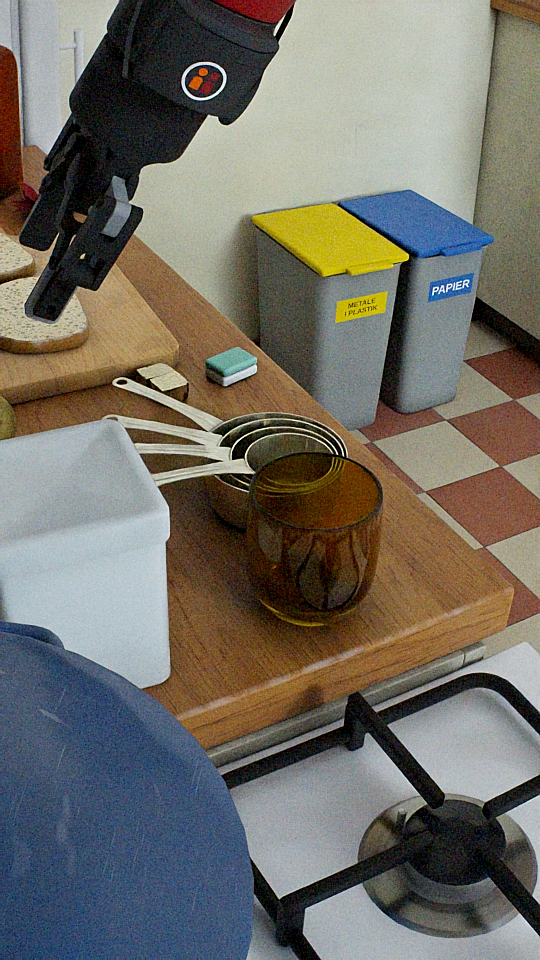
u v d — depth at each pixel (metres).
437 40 2.389
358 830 0.608
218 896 0.350
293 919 0.527
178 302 1.009
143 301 0.970
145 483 0.575
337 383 2.361
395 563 0.724
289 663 0.647
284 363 2.447
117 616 0.583
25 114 1.344
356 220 2.373
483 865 0.548
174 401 0.791
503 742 0.665
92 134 0.589
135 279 1.045
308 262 2.199
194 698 0.621
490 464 2.387
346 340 2.302
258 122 2.288
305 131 2.358
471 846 0.570
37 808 0.364
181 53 0.528
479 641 0.728
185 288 1.033
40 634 0.479
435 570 0.720
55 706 0.410
